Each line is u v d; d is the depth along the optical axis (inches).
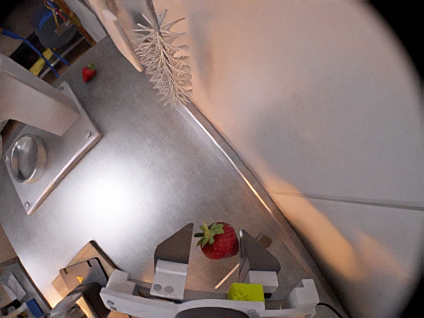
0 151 10.57
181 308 4.74
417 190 2.21
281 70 4.02
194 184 16.35
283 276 15.85
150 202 16.44
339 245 7.29
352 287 8.30
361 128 2.97
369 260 5.25
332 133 3.94
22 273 43.71
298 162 6.54
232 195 16.22
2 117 8.88
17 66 8.36
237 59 5.21
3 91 7.63
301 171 6.77
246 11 3.29
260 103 6.08
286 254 15.90
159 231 16.35
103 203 16.59
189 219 16.29
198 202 16.30
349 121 3.18
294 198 9.25
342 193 5.02
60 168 15.95
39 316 42.83
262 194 13.02
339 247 7.40
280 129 6.15
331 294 12.55
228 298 5.11
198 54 7.00
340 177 4.68
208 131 13.26
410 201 2.49
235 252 7.67
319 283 12.81
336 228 6.72
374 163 3.12
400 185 2.63
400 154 2.31
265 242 14.98
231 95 7.53
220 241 7.14
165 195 16.41
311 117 4.30
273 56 3.86
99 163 16.69
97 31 22.56
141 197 16.48
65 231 16.67
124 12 9.33
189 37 6.38
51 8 27.75
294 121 5.11
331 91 3.12
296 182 7.82
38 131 16.18
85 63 17.09
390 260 3.93
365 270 5.89
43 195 16.07
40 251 16.75
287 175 8.23
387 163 2.75
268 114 6.15
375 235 4.29
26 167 15.95
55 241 16.69
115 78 16.88
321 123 4.09
